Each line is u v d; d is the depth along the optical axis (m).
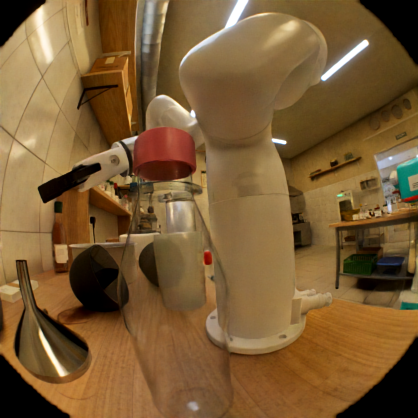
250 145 0.183
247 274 0.140
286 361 0.090
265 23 0.095
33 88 0.258
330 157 4.005
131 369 0.091
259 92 0.108
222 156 0.187
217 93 0.109
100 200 0.776
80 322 0.154
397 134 1.788
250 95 0.109
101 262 0.231
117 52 0.763
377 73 1.203
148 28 0.976
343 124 3.160
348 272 1.400
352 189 3.365
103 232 1.057
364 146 2.831
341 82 1.833
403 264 0.842
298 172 5.403
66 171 0.609
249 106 0.120
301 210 5.351
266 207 0.146
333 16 0.658
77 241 0.498
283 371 0.078
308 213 5.030
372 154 2.629
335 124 3.231
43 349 0.052
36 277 0.287
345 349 0.070
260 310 0.131
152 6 0.728
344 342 0.080
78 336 0.104
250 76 0.098
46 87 0.327
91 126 0.870
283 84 0.164
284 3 0.771
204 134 0.199
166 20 1.112
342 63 1.369
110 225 1.262
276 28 0.092
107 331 0.150
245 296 0.138
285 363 0.087
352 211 1.508
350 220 1.588
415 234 1.681
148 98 2.037
